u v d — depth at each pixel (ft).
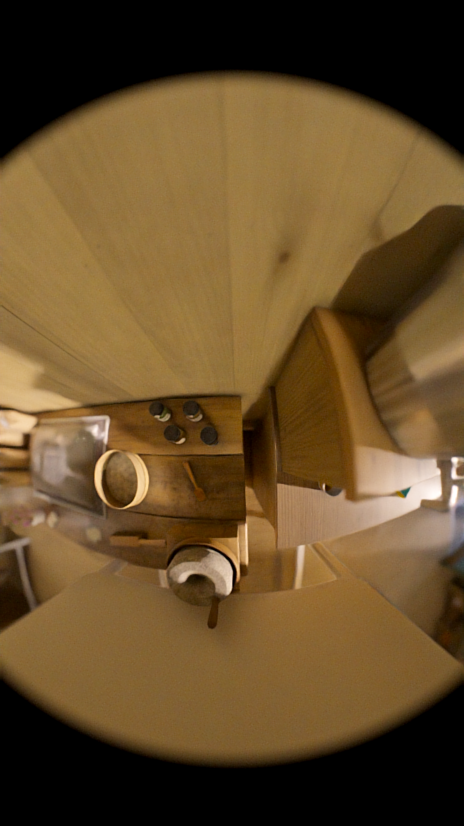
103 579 1.213
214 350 1.208
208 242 0.430
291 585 3.348
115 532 1.624
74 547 3.522
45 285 0.372
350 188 0.173
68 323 0.651
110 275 0.476
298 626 0.800
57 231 0.203
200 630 0.814
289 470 1.399
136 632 0.656
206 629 0.831
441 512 3.417
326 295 0.662
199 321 0.893
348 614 0.776
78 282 0.444
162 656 0.493
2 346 0.542
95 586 1.039
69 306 0.546
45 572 3.004
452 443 0.284
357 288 0.572
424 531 3.332
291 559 3.596
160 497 1.813
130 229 0.315
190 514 1.764
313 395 0.912
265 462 2.315
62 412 2.131
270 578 3.453
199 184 0.217
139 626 0.729
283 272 0.567
